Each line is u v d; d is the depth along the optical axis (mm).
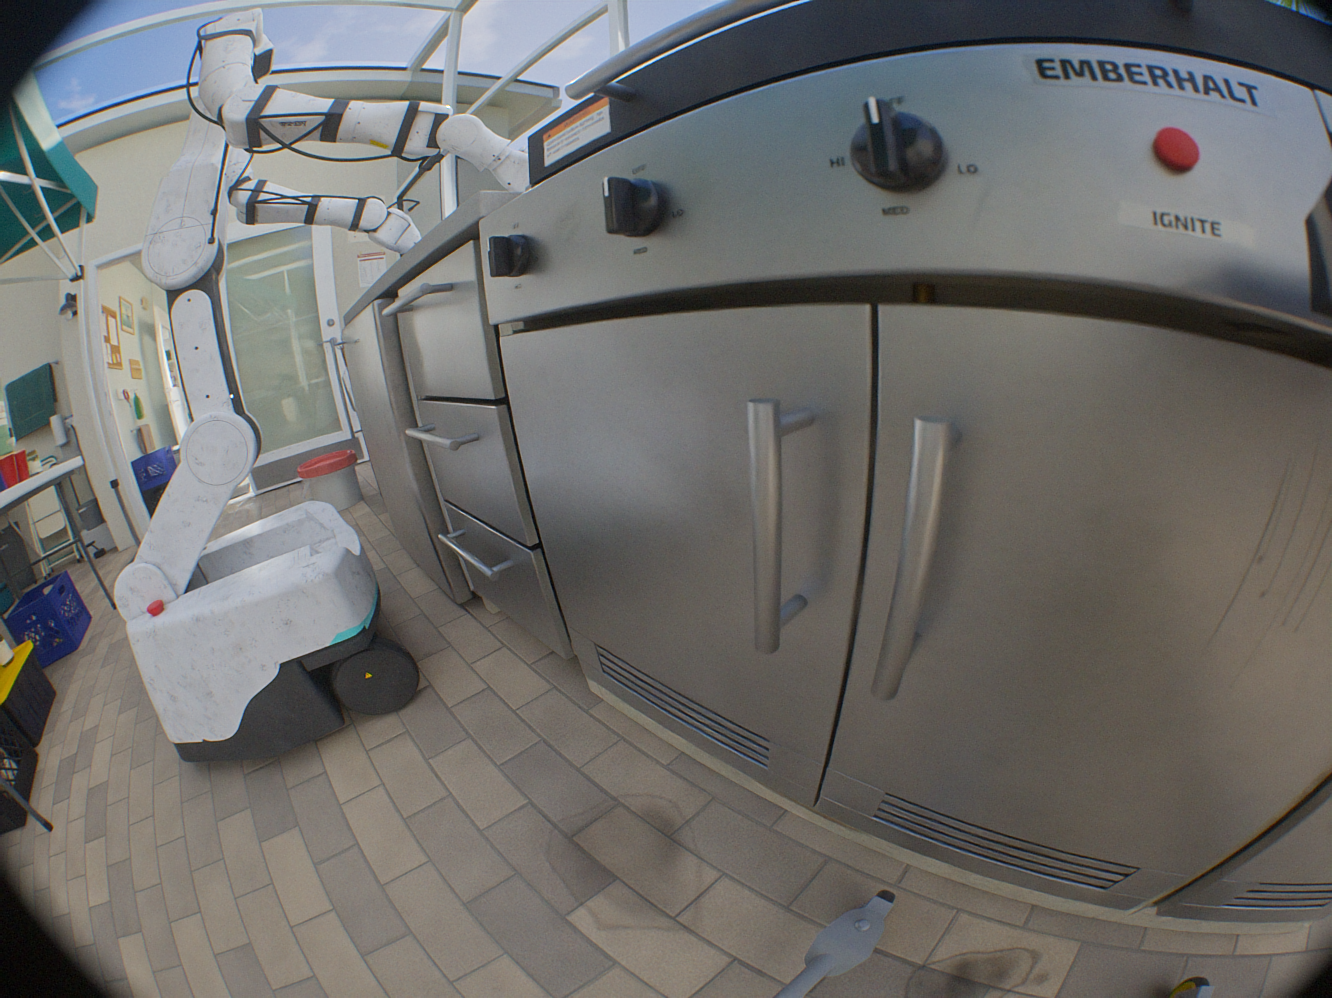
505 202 439
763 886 430
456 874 423
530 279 394
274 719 521
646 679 594
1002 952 249
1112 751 208
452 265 541
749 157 218
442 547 991
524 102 2755
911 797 353
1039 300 350
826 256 220
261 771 507
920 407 243
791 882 431
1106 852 212
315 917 272
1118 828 205
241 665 491
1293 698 103
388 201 2427
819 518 317
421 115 440
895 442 261
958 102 136
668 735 681
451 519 923
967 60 119
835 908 382
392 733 679
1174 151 79
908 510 217
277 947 186
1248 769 122
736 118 209
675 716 591
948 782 317
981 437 225
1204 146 70
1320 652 90
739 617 413
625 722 745
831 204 204
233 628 488
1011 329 193
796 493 322
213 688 451
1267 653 122
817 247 221
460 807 544
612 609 569
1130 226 117
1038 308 504
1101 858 216
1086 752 223
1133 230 117
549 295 383
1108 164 109
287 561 615
